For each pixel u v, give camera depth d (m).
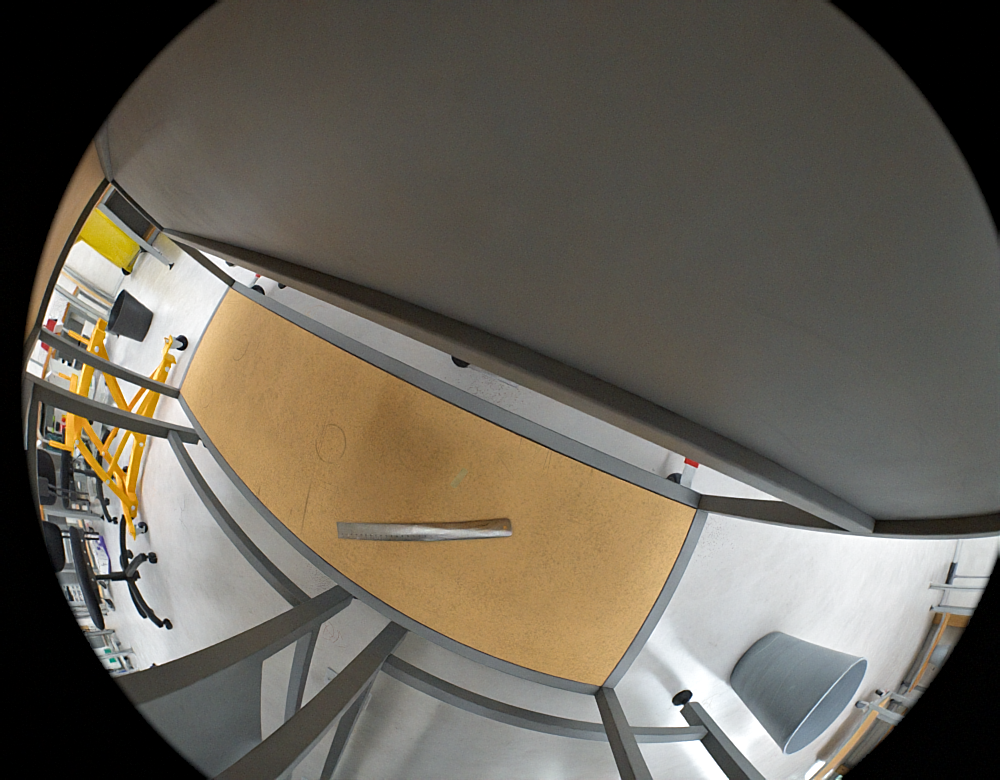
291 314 0.522
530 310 0.104
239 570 0.483
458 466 0.437
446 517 0.417
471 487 0.429
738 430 0.112
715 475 0.556
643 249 0.055
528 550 0.403
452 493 0.427
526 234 0.067
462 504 0.422
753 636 0.431
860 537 0.463
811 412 0.069
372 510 0.418
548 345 0.126
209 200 0.095
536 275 0.082
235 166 0.061
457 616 0.373
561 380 0.137
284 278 0.168
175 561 0.451
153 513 0.491
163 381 0.597
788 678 0.236
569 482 0.429
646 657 0.447
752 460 0.124
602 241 0.059
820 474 0.103
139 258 1.128
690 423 0.130
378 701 0.404
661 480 0.426
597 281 0.073
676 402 0.119
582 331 0.102
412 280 0.120
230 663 0.120
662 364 0.097
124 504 0.382
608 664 0.342
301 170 0.063
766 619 0.441
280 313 0.525
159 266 0.922
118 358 0.729
